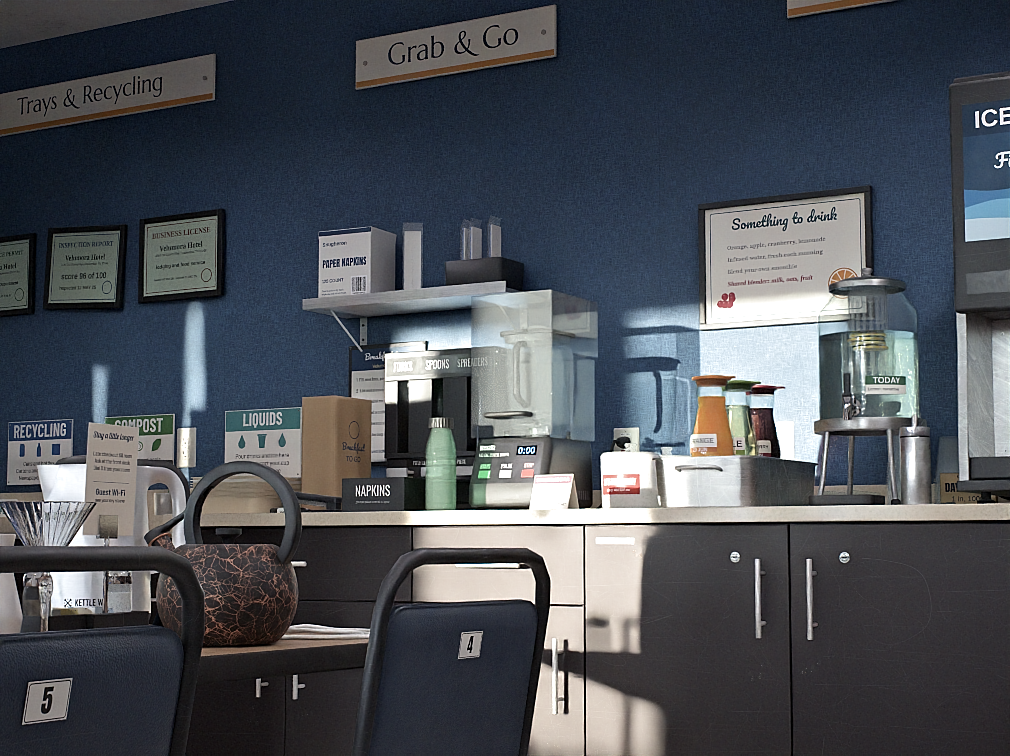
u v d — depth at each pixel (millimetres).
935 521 3106
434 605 1846
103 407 5048
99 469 2189
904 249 3850
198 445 4851
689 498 3421
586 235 4269
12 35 5264
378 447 4522
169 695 1320
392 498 3690
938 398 3782
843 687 3145
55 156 5238
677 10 4194
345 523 3716
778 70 4044
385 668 1776
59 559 1188
